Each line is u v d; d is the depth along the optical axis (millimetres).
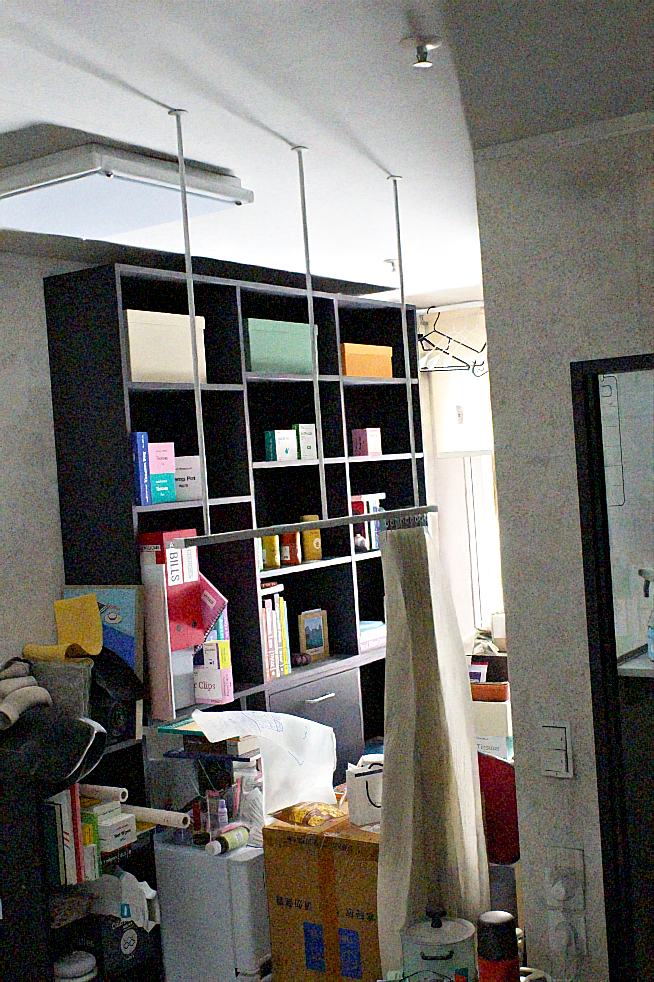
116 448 3349
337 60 1968
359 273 4187
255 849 3278
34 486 3413
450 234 3573
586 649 2523
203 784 3392
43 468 3444
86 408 3405
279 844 3183
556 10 1809
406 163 2683
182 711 3458
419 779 2734
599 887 2533
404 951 2517
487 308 2608
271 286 3907
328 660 4153
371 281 4390
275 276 4126
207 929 3270
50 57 1860
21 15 1686
